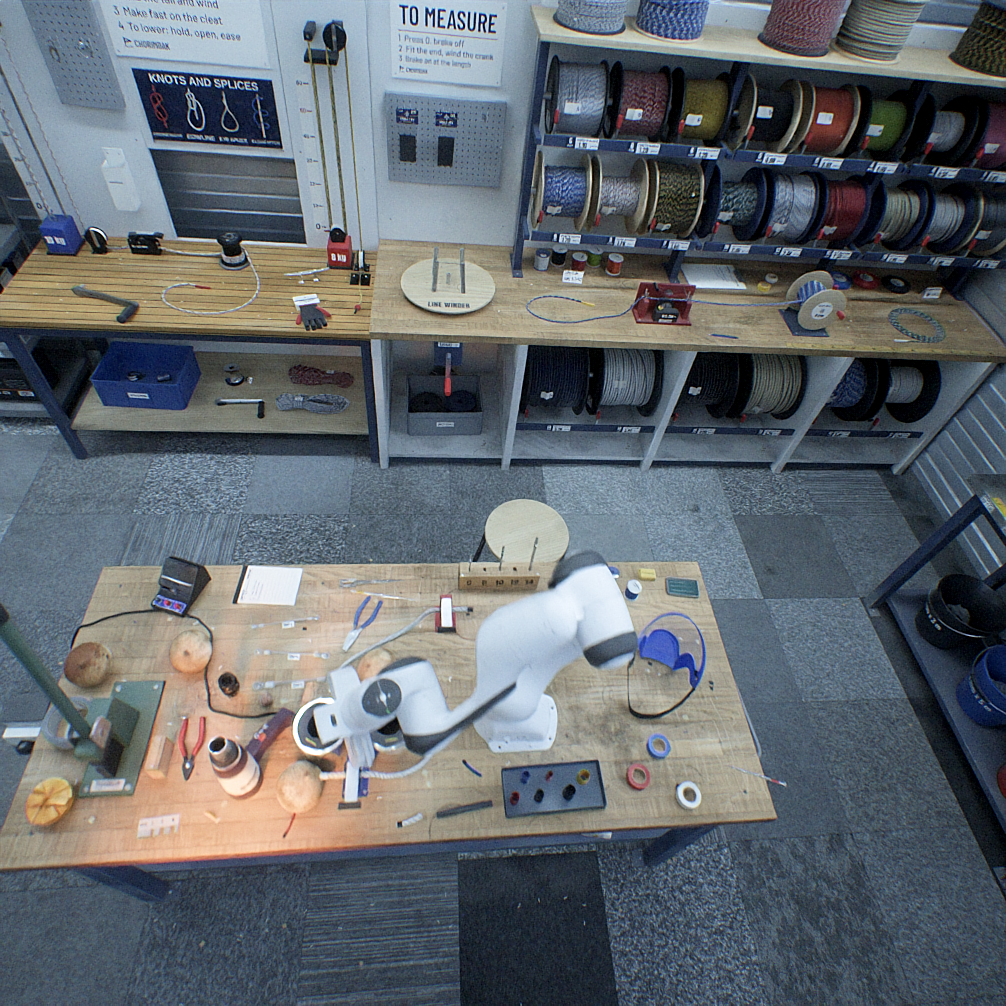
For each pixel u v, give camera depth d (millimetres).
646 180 2661
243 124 2599
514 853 2238
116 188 2694
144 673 1636
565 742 1635
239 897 2075
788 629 2941
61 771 1473
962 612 2746
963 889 2316
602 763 1612
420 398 3404
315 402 3268
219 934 2009
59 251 2775
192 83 2473
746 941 2143
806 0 2211
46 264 2737
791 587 3094
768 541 3264
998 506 2325
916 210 2868
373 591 1856
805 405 3280
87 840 1393
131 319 2564
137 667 1644
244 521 3008
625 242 2755
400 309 2712
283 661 1694
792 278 3226
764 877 2273
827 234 2897
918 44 2590
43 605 2640
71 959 1934
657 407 3245
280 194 3051
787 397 3299
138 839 1404
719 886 2239
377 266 2902
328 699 1546
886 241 2999
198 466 3189
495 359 3683
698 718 1713
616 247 3191
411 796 1516
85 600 2673
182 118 2565
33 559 2769
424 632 1790
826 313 2838
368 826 1466
